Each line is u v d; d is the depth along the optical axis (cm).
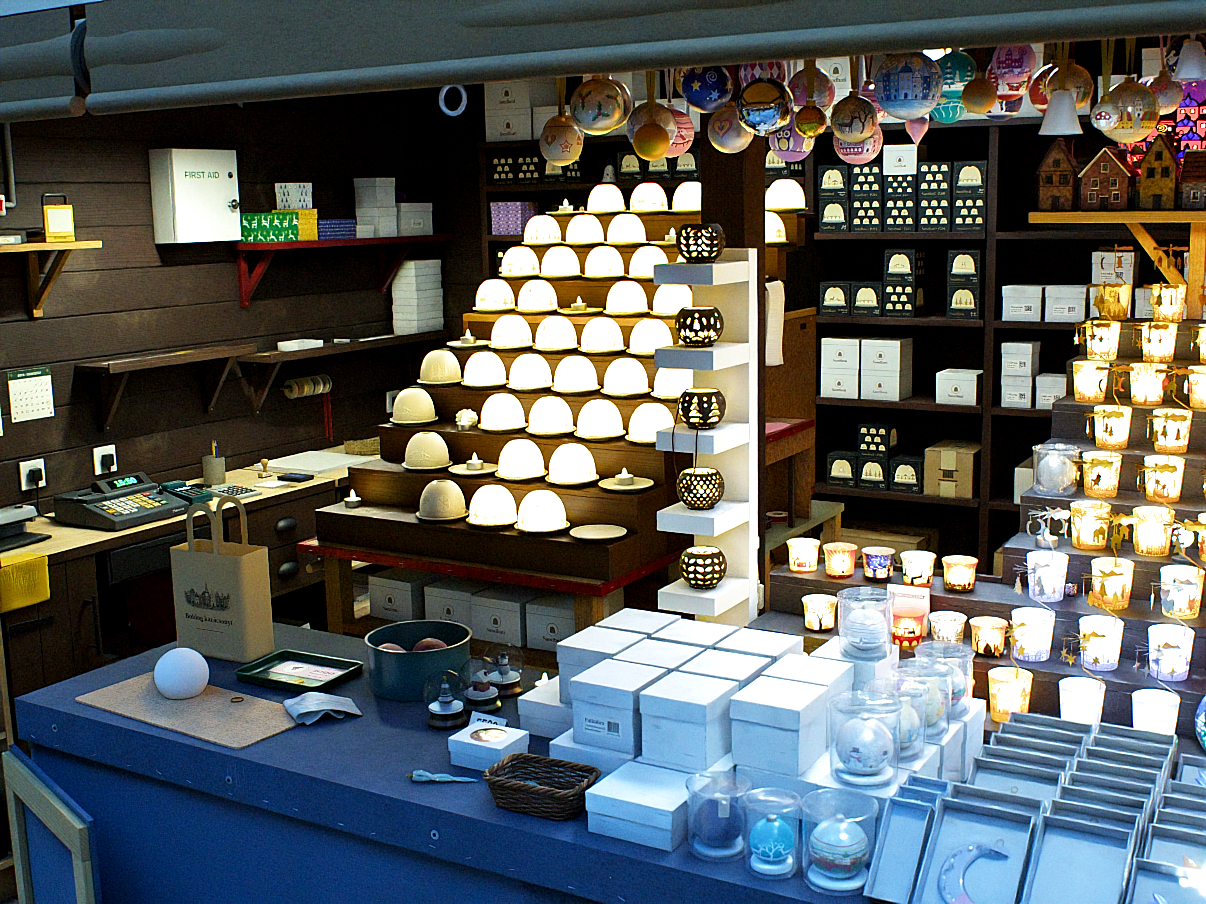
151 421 452.5
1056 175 285.4
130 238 439.6
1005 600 247.8
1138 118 198.7
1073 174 283.9
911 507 474.4
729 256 256.8
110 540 386.0
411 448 313.7
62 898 243.2
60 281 417.9
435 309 554.3
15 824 255.7
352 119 525.6
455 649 255.2
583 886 195.9
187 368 464.2
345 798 217.3
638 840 194.9
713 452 248.2
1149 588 244.8
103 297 432.2
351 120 525.1
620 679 214.0
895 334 467.5
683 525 253.7
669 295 327.5
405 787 215.5
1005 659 238.5
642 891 190.8
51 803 234.6
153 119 443.8
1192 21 110.9
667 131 239.6
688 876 186.5
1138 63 414.8
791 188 346.9
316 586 475.4
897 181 435.7
